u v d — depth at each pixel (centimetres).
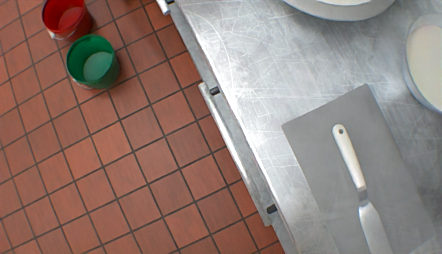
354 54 65.4
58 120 155.8
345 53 65.4
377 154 62.9
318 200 61.9
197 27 66.2
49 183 152.2
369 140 63.2
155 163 153.0
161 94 156.8
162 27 160.9
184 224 149.7
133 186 151.8
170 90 157.0
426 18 59.6
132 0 162.9
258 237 148.7
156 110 155.9
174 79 157.6
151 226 149.6
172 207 150.6
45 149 154.2
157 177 152.3
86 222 149.9
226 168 152.6
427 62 60.8
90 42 147.0
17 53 160.4
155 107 156.1
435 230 60.9
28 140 154.8
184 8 66.8
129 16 161.8
